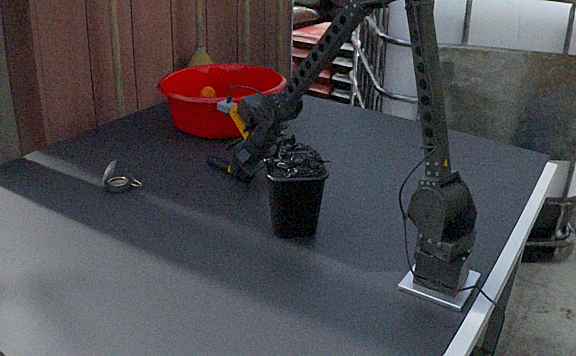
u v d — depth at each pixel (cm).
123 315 90.0
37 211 120.0
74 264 102.4
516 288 223.1
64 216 118.5
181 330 87.5
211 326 88.7
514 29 195.0
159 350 83.1
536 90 201.6
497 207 127.1
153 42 200.3
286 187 107.0
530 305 212.6
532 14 194.1
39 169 139.8
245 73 182.2
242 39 242.3
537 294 219.0
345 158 150.0
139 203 124.9
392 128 171.6
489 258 107.8
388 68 211.6
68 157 146.9
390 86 212.3
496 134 210.1
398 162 148.6
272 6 253.0
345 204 126.9
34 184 131.9
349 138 163.1
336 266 104.9
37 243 108.3
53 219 117.1
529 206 128.4
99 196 127.3
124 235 112.5
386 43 211.2
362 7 91.8
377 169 144.3
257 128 126.6
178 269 102.6
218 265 104.2
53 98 171.1
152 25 197.4
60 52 168.2
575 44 196.5
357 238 114.0
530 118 206.8
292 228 112.4
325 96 399.6
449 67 198.5
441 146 89.7
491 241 113.5
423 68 91.0
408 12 87.0
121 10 183.5
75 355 80.7
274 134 124.7
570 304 212.3
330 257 107.6
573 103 203.6
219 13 225.1
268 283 99.7
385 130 169.9
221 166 139.9
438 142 89.3
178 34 209.6
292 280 100.7
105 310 90.9
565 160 214.7
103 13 177.6
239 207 124.5
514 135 210.1
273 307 93.6
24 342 82.2
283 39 267.7
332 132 167.0
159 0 196.4
